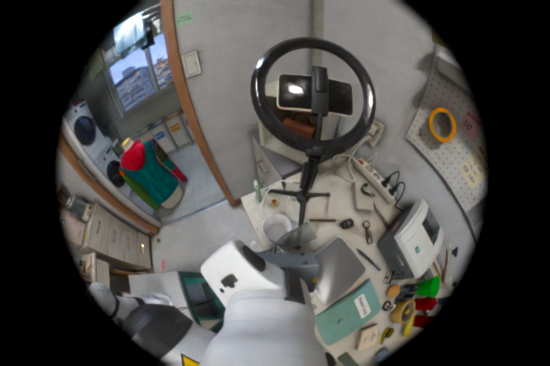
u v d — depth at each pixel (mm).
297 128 572
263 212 436
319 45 167
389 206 406
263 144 646
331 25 304
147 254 738
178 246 940
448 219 146
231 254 102
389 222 362
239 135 775
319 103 203
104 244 280
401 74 210
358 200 418
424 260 132
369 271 265
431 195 240
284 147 643
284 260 159
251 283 89
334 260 295
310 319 57
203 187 1404
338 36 327
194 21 208
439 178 198
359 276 246
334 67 473
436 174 210
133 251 571
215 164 824
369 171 487
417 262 146
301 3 257
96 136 576
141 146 702
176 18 152
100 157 690
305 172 292
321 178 521
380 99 356
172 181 1136
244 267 96
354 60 162
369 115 195
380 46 207
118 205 536
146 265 637
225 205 1258
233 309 64
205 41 312
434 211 223
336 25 285
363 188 450
